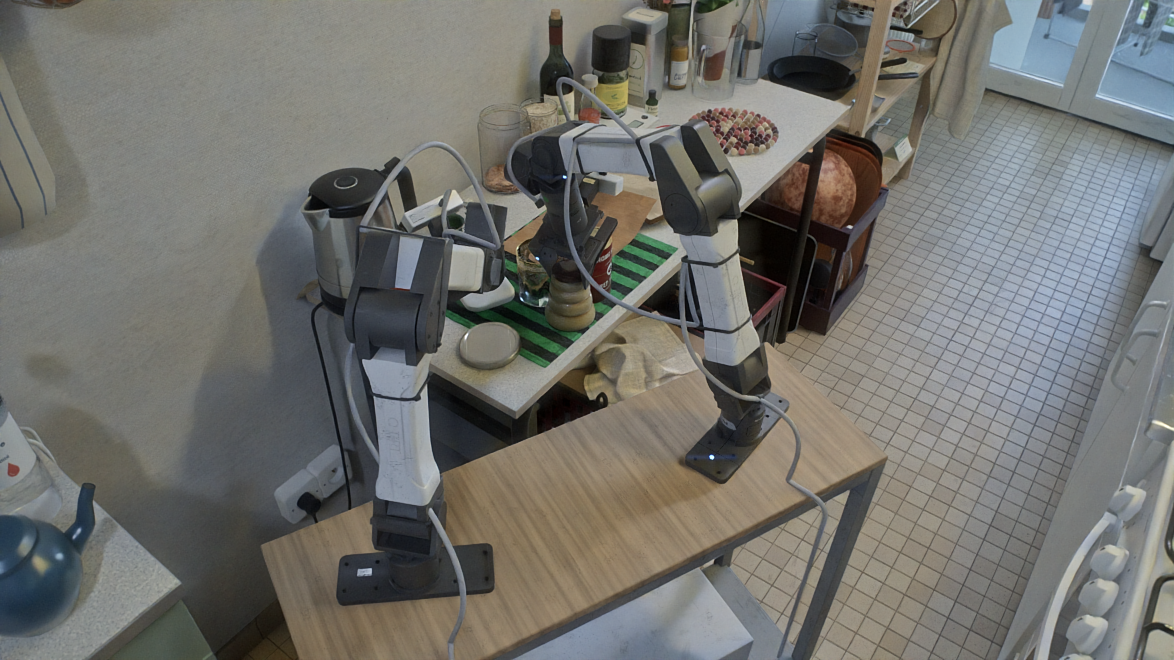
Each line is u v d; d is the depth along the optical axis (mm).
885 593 1935
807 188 2227
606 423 1302
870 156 2463
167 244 1281
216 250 1360
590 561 1118
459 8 1582
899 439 2288
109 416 1316
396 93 1543
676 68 2115
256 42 1263
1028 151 3478
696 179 1059
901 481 2181
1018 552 2012
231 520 1639
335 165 1495
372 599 1065
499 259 1159
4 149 942
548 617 1057
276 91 1330
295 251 1500
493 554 1126
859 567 1989
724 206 1089
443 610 1064
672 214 1089
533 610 1064
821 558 2009
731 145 1925
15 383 1163
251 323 1483
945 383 2449
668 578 1133
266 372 1560
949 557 2007
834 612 1901
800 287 2516
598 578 1099
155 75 1153
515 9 1711
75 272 1174
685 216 1074
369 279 892
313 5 1318
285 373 1602
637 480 1219
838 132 2504
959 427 2319
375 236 912
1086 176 3333
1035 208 3150
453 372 1389
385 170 1444
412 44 1524
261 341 1520
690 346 1153
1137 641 938
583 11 1900
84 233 1162
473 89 1709
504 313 1492
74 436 1277
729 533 1150
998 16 2800
